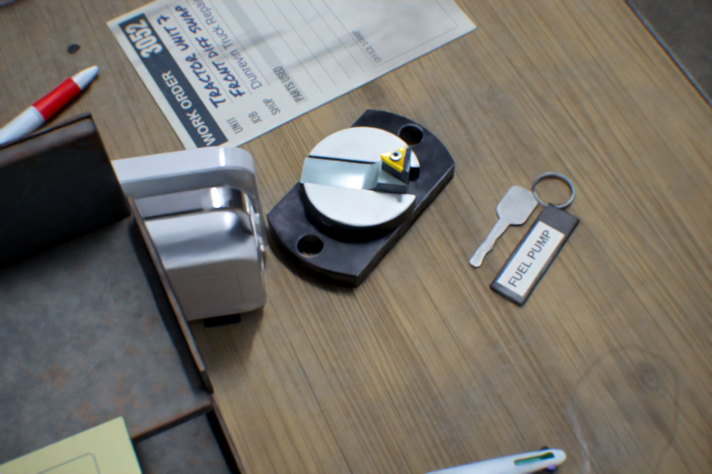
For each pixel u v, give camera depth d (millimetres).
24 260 315
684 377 556
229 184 500
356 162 596
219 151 484
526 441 540
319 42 677
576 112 646
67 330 303
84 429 288
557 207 607
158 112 654
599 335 569
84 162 291
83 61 676
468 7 692
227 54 673
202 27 686
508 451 537
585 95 653
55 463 281
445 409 550
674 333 569
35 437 287
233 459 405
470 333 572
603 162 627
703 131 637
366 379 560
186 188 496
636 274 588
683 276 586
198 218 496
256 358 567
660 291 582
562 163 627
